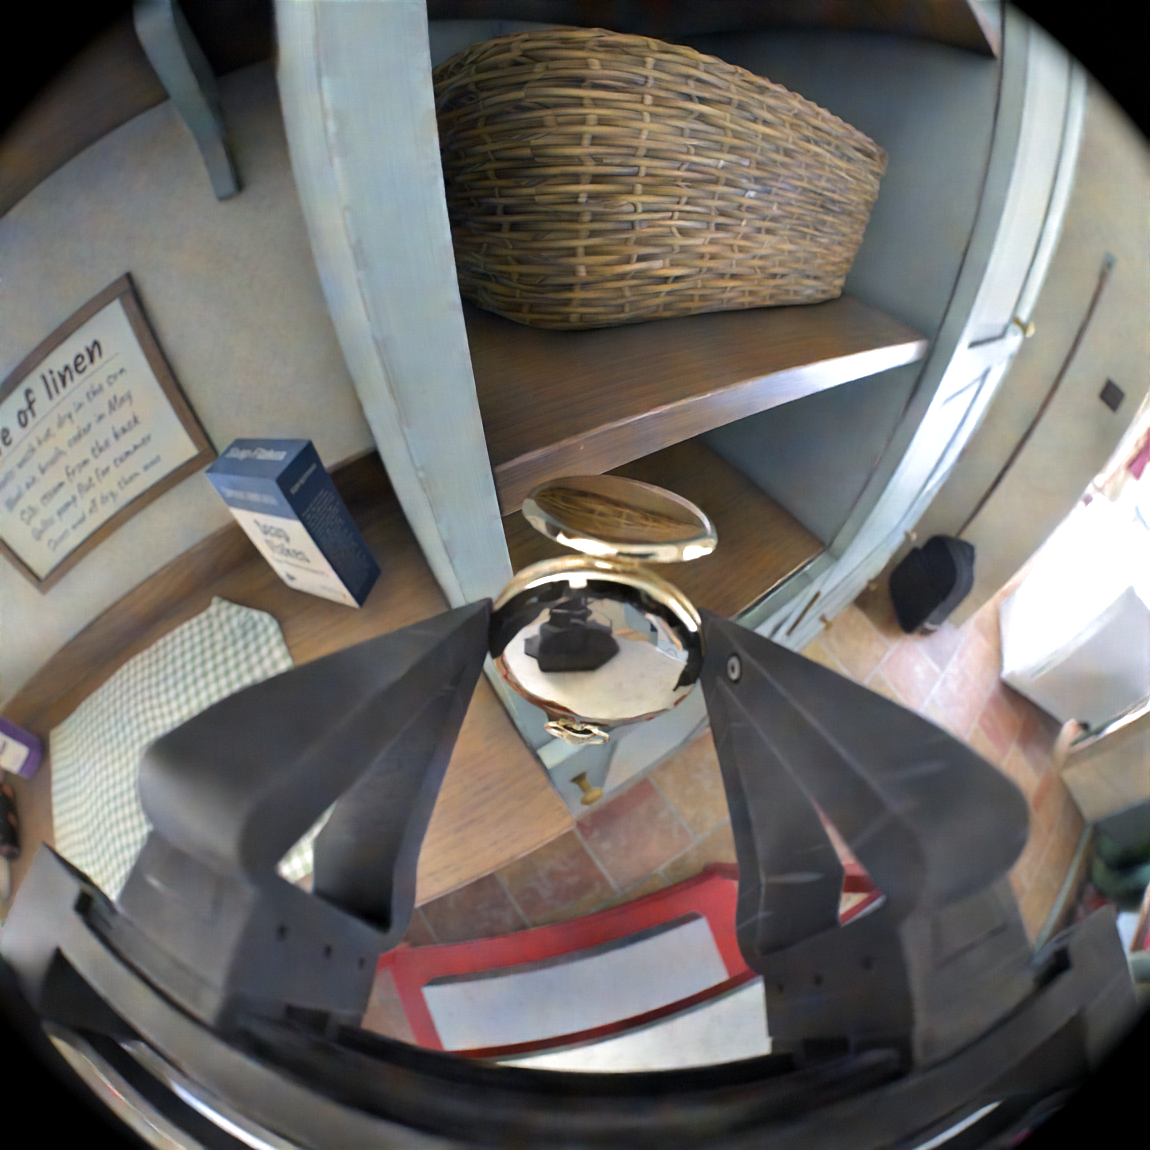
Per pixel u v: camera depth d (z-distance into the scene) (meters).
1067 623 0.823
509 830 0.319
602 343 0.182
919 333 0.254
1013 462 0.854
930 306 0.232
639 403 0.149
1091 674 0.708
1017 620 1.180
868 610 1.428
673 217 0.144
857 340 0.212
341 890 0.054
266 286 0.308
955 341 0.230
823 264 0.212
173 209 0.173
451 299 0.080
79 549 0.301
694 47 0.198
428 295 0.076
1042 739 0.971
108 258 0.154
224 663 0.406
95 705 0.346
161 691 0.375
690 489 0.553
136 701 0.362
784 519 0.520
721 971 0.615
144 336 0.237
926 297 0.231
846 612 1.428
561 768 0.380
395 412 0.095
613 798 1.103
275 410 0.418
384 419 0.144
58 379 0.181
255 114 0.150
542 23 0.176
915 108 0.108
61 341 0.159
